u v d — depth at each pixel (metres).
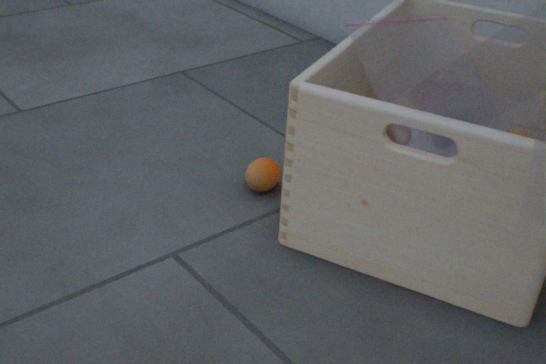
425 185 0.705
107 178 0.944
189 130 1.074
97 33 1.408
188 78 1.241
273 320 0.725
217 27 1.475
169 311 0.729
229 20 1.517
